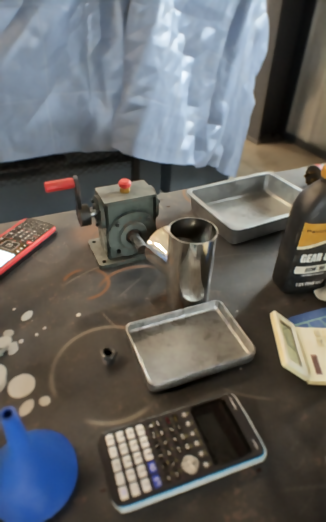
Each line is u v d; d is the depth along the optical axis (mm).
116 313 635
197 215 892
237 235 776
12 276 707
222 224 795
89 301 657
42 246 784
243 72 2309
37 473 385
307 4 3119
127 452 434
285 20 3163
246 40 2192
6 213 2358
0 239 772
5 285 687
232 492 420
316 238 600
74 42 1797
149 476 415
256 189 978
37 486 385
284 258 650
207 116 2339
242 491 421
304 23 3190
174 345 578
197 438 450
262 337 598
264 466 443
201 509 406
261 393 519
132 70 1821
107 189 702
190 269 577
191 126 2311
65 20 1699
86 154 2172
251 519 400
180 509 406
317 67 3214
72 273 716
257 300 665
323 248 617
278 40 3243
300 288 668
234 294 676
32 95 1826
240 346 578
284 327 569
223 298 668
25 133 1926
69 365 551
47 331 601
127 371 544
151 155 2084
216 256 765
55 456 407
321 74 3193
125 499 397
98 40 1816
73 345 580
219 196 932
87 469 437
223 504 410
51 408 497
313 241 603
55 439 430
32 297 663
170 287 623
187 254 561
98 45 1824
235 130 2520
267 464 444
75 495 415
